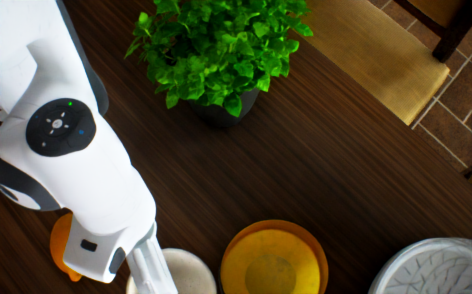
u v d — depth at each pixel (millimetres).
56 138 430
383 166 797
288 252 736
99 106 564
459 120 1678
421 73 1199
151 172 789
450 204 771
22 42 368
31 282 714
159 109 834
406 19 1852
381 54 1218
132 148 805
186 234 751
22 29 356
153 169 791
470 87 1735
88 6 922
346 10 1265
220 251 741
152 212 560
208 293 664
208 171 791
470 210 767
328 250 742
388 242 747
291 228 716
